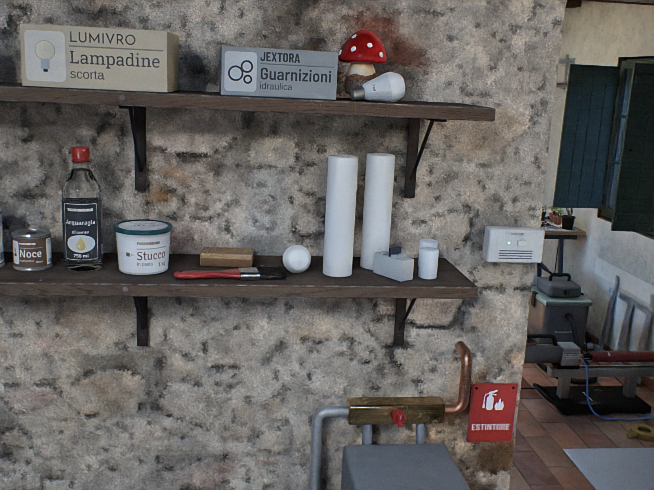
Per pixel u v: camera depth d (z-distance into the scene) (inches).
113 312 64.60
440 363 69.79
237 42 60.78
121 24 59.24
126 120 61.04
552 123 236.38
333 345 68.22
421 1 62.01
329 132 63.48
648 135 167.12
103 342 65.16
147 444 67.92
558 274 200.81
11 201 61.34
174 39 55.41
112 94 50.95
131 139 61.44
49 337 64.45
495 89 64.49
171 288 54.70
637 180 169.39
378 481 60.75
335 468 71.07
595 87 195.16
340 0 61.06
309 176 63.92
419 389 70.31
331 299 67.29
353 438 70.68
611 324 197.67
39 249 56.18
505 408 71.43
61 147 61.00
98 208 56.46
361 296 56.83
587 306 197.07
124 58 51.70
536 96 65.25
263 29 60.86
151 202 62.93
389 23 62.03
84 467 67.80
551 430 155.00
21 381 65.14
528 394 172.52
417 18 62.30
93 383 65.83
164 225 58.01
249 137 62.54
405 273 58.43
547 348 162.88
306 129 63.23
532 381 180.29
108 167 61.75
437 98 63.95
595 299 206.51
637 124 166.28
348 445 66.51
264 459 70.00
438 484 60.75
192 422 68.07
